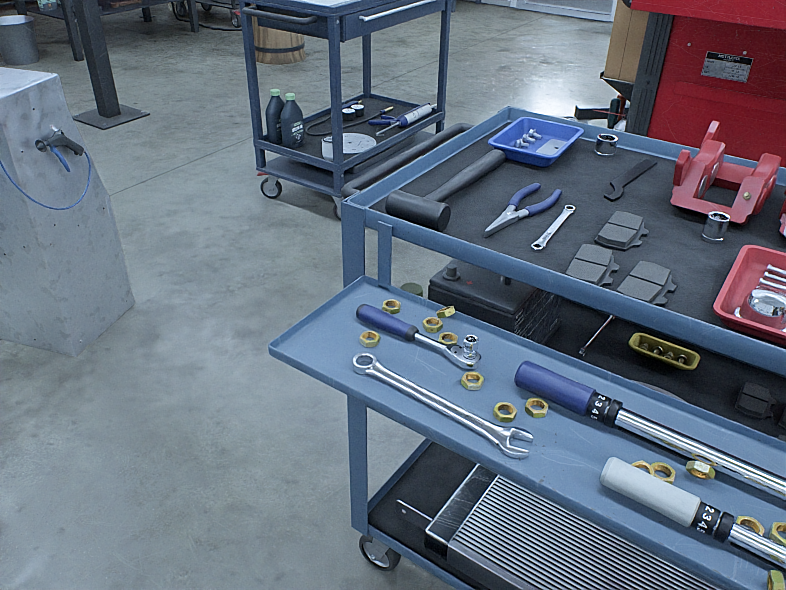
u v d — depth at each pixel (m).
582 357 1.343
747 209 0.995
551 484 0.737
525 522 1.385
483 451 0.776
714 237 0.974
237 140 3.697
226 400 1.997
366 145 2.938
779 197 1.110
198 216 2.957
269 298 2.439
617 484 0.708
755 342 0.747
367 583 1.512
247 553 1.572
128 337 2.242
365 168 3.010
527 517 1.395
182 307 2.387
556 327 1.403
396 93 4.400
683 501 0.679
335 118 2.611
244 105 4.176
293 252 2.710
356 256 1.054
